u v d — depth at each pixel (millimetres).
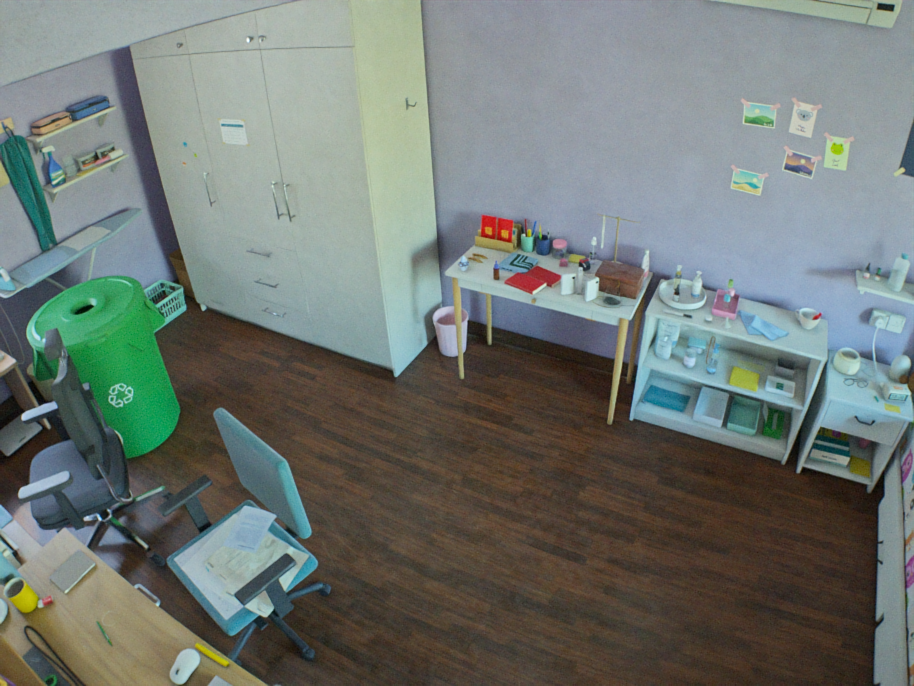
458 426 3333
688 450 3080
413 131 3193
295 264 3567
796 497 2748
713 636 2212
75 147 3546
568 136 2972
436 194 3566
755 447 2997
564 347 3706
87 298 2973
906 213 2301
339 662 2232
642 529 2699
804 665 2038
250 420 3433
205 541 2195
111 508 2749
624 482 2940
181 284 4591
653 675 2107
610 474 2990
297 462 3155
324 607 2446
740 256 2854
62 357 2243
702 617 2292
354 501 2931
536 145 3086
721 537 2614
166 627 1599
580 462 3070
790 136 2419
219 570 2085
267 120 3054
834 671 1993
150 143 4092
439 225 3682
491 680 2152
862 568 2358
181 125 3410
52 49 428
